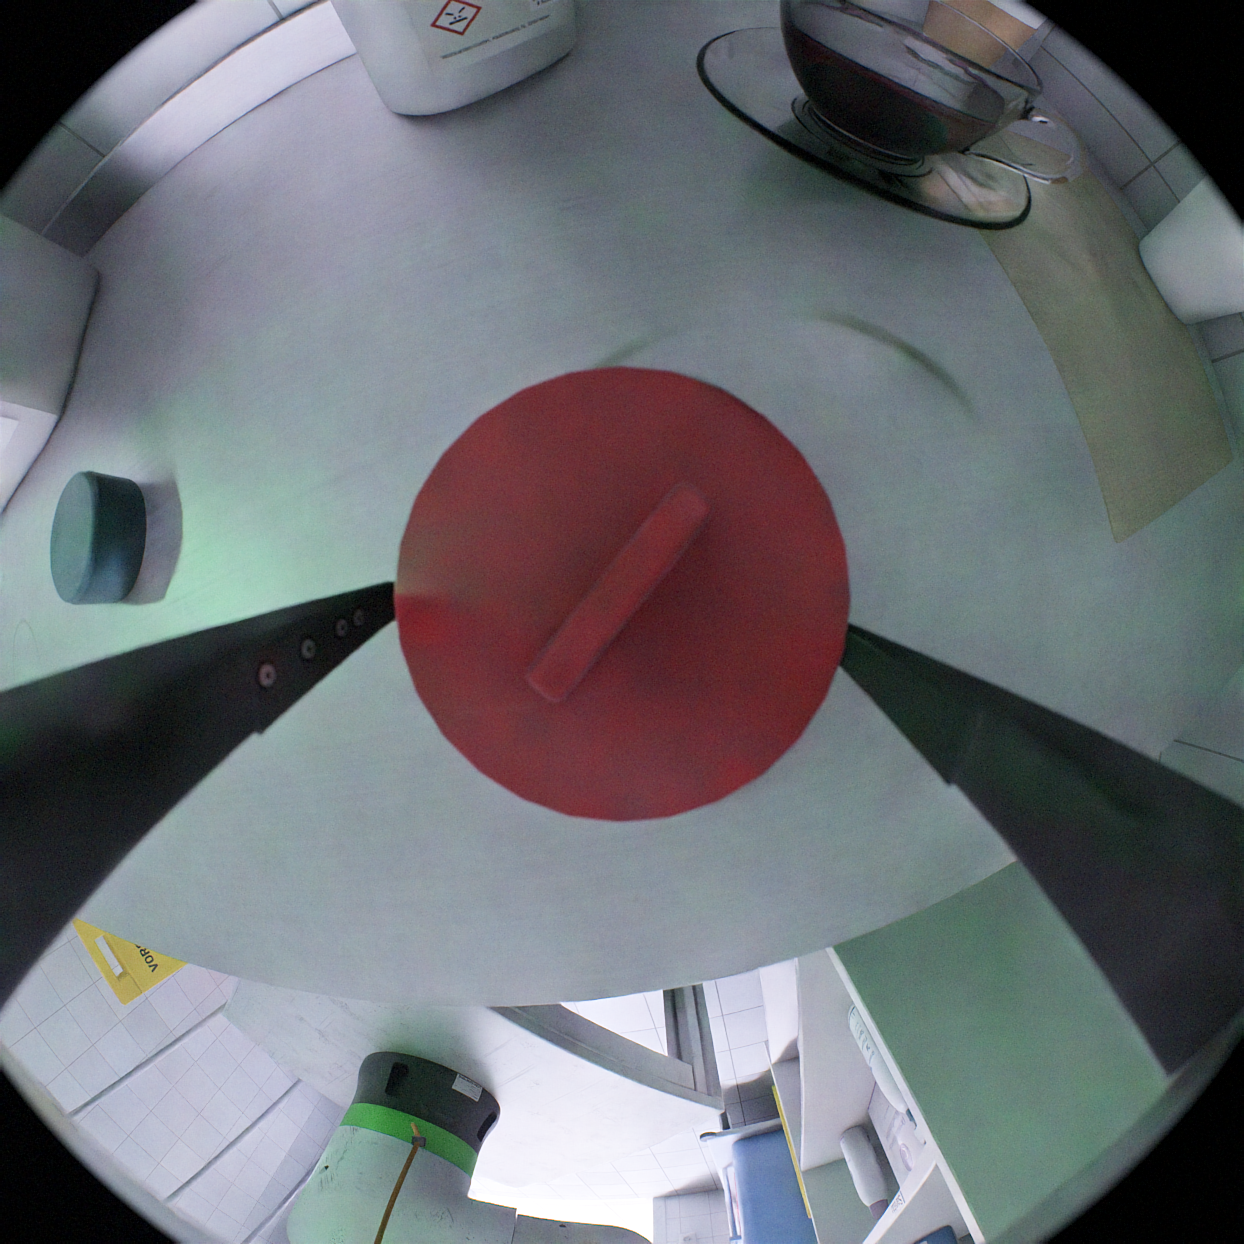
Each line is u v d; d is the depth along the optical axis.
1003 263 0.097
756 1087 1.059
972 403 0.103
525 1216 0.169
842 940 0.116
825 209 0.100
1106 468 0.100
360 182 0.104
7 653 0.127
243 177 0.104
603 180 0.103
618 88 0.098
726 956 0.117
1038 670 0.108
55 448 0.116
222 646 0.050
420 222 0.105
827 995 0.496
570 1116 0.300
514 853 0.117
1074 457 0.102
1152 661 0.105
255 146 0.102
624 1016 1.044
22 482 0.119
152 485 0.114
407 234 0.106
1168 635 0.103
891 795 0.112
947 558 0.107
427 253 0.106
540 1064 0.294
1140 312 0.091
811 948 0.116
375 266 0.107
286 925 0.123
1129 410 0.097
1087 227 0.089
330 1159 0.164
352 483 0.112
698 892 0.116
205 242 0.107
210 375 0.111
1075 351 0.098
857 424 0.106
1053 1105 0.083
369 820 0.118
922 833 0.112
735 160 0.100
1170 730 0.106
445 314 0.108
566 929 0.118
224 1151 0.439
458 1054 0.297
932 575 0.108
